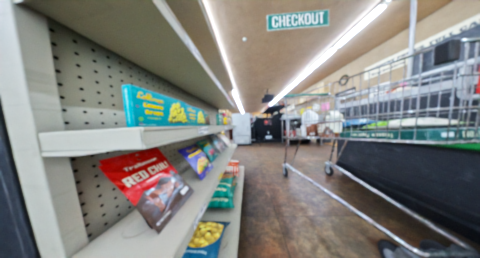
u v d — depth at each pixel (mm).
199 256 334
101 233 219
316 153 2034
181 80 421
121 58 272
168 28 194
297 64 4065
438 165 523
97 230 214
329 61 3894
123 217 262
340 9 2037
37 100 147
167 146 431
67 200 170
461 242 341
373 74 3255
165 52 257
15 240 169
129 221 238
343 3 1927
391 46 2790
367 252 457
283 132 3486
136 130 133
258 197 886
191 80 427
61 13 154
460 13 1809
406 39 2503
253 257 471
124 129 135
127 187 217
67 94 184
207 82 457
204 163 494
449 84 482
